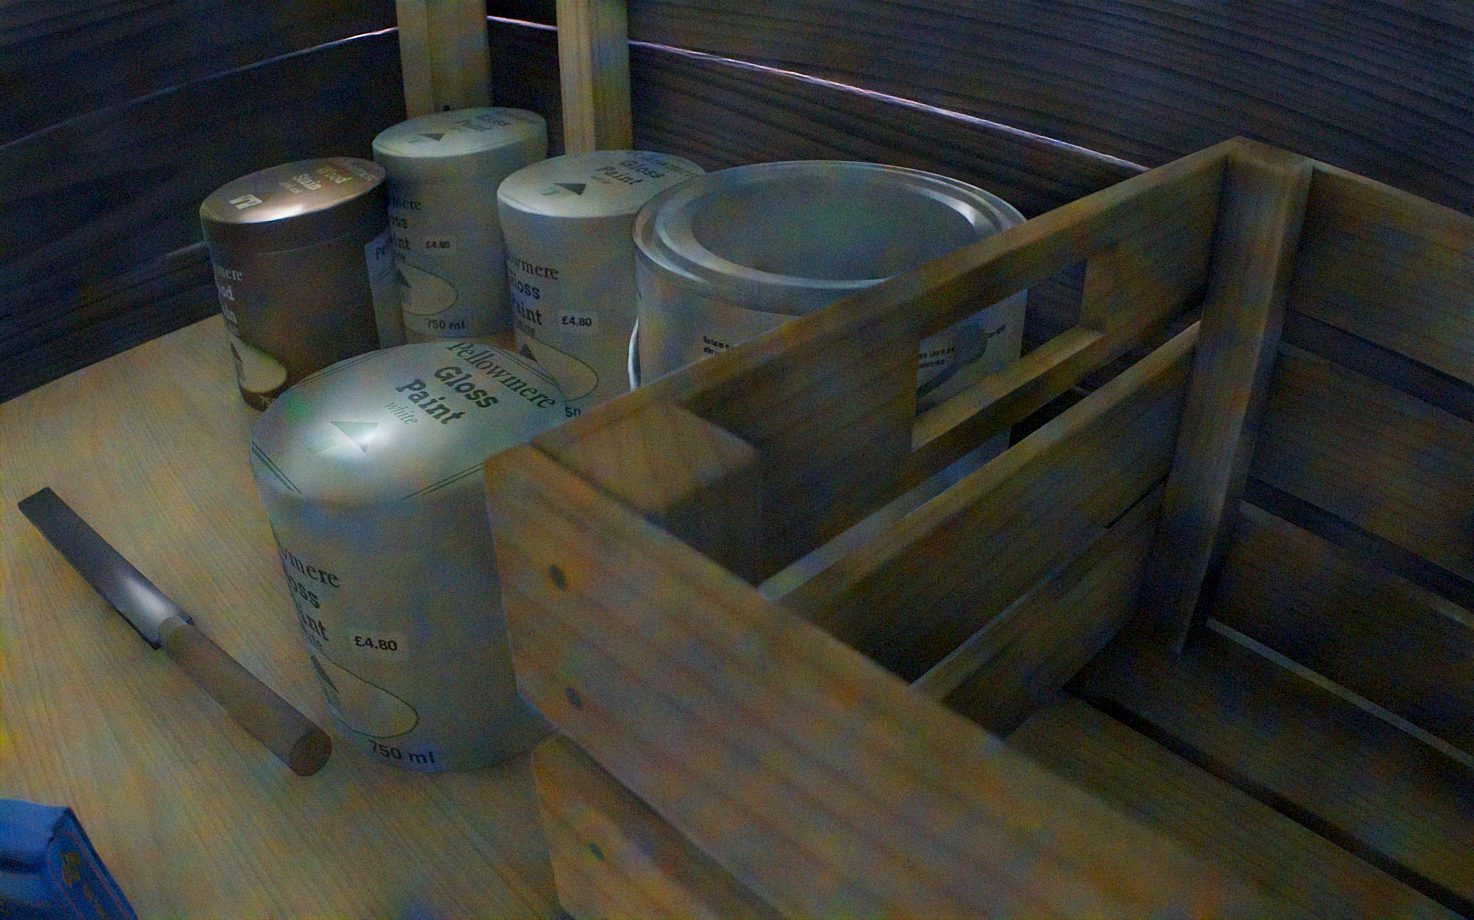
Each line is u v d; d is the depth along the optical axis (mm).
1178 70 431
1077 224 275
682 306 381
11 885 223
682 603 153
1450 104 345
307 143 771
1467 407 387
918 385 375
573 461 179
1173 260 328
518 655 203
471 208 649
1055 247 272
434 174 632
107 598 461
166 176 703
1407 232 313
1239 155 327
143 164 686
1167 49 431
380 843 368
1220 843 345
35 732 402
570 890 238
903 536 280
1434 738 390
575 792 212
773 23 592
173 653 425
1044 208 513
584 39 669
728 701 154
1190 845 345
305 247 563
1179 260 332
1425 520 345
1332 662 395
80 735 403
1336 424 360
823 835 150
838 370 227
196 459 580
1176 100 438
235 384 652
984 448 411
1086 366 310
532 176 584
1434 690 362
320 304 582
